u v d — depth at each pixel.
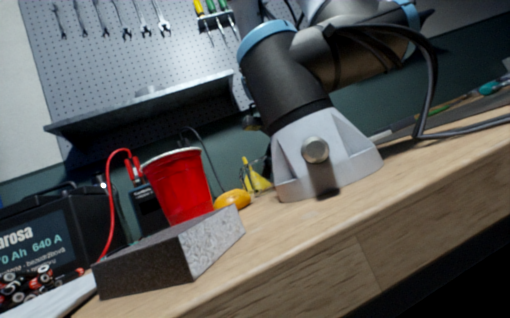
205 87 0.738
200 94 0.772
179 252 0.115
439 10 1.122
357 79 0.267
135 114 0.722
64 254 0.419
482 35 1.126
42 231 0.422
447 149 0.168
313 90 0.226
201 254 0.124
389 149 0.319
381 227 0.108
